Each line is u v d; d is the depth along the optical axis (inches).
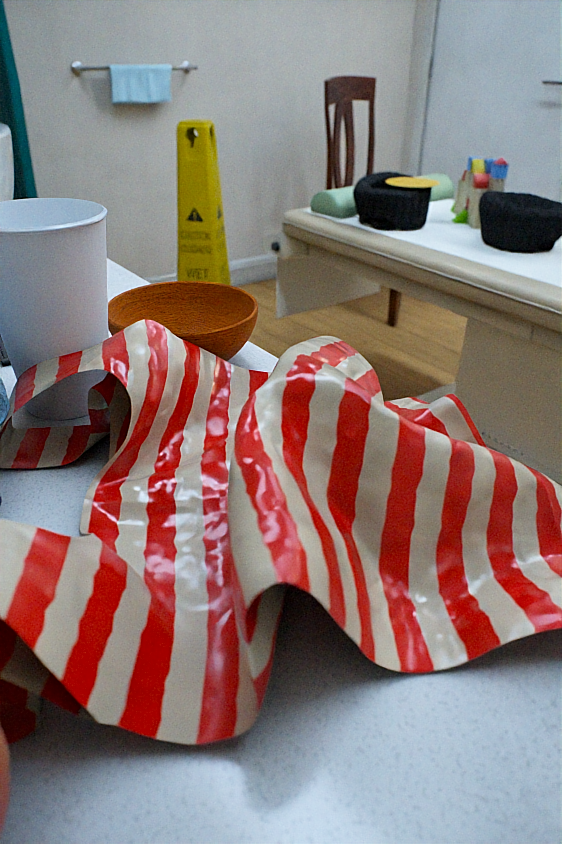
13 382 19.63
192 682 10.32
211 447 16.18
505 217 62.26
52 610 9.11
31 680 8.80
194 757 9.36
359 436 12.25
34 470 15.60
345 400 12.41
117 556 11.61
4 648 8.96
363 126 139.63
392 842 8.39
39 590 9.12
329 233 72.52
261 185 130.49
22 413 18.00
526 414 66.16
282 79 123.31
